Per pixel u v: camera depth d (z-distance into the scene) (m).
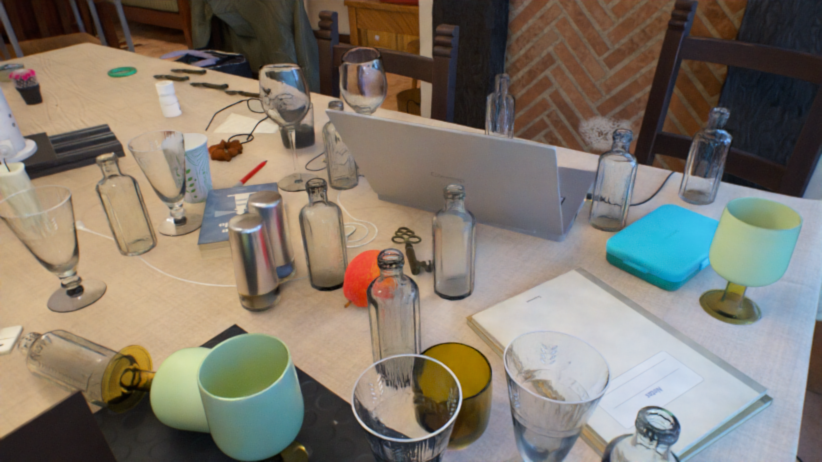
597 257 0.832
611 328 0.675
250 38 2.220
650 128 1.583
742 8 1.691
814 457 1.394
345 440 0.572
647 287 0.768
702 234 0.813
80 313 0.764
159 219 0.971
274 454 0.483
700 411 0.569
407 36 4.264
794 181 1.348
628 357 0.634
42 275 0.842
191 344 0.704
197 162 0.973
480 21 2.069
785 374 0.629
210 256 0.863
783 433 0.566
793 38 1.547
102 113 1.436
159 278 0.825
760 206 0.686
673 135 1.560
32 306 0.781
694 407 0.573
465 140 0.727
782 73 1.331
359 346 0.690
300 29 1.996
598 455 0.551
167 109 1.385
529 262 0.827
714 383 0.599
